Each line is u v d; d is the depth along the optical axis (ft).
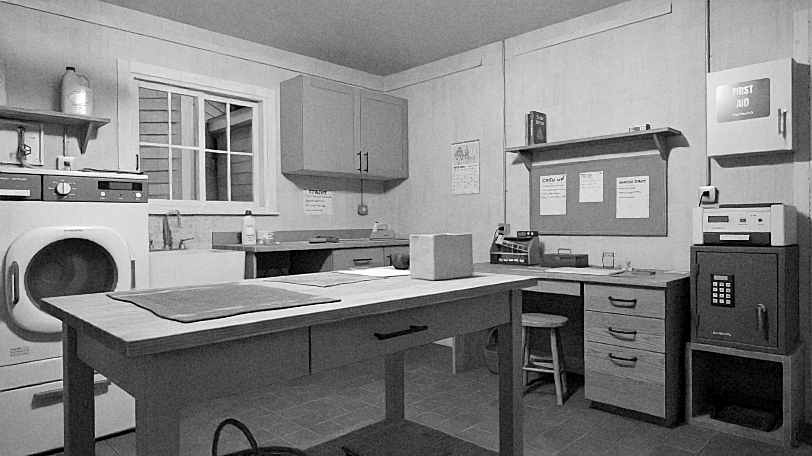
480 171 13.355
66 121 9.650
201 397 3.196
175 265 9.572
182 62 11.540
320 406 9.586
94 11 10.300
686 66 9.848
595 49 11.120
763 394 8.982
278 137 13.287
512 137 12.648
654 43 10.256
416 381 11.042
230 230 12.352
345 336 3.987
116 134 10.584
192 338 2.994
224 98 12.525
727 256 8.219
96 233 7.908
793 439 7.760
